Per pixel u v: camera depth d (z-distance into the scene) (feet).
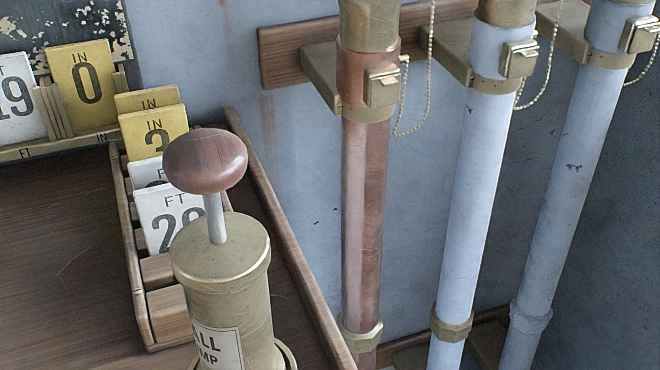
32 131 1.940
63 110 1.903
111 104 1.978
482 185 2.275
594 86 2.212
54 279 1.659
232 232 0.986
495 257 3.366
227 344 1.030
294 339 1.501
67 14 1.804
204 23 2.019
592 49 2.144
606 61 2.130
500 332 3.592
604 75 2.174
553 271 2.793
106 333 1.520
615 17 2.032
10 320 1.554
